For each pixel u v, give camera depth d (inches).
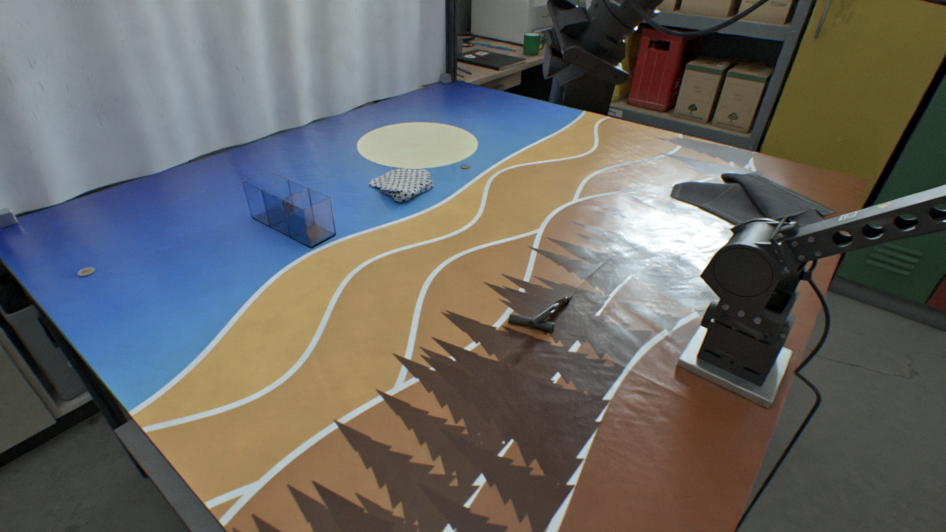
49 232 38.10
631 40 93.47
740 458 22.95
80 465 57.92
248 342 28.73
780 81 77.37
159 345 28.47
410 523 20.39
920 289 76.00
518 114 60.76
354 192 43.86
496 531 20.16
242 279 33.55
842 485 56.77
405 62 65.27
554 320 30.50
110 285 32.89
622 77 25.43
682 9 82.90
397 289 32.83
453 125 57.50
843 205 42.74
